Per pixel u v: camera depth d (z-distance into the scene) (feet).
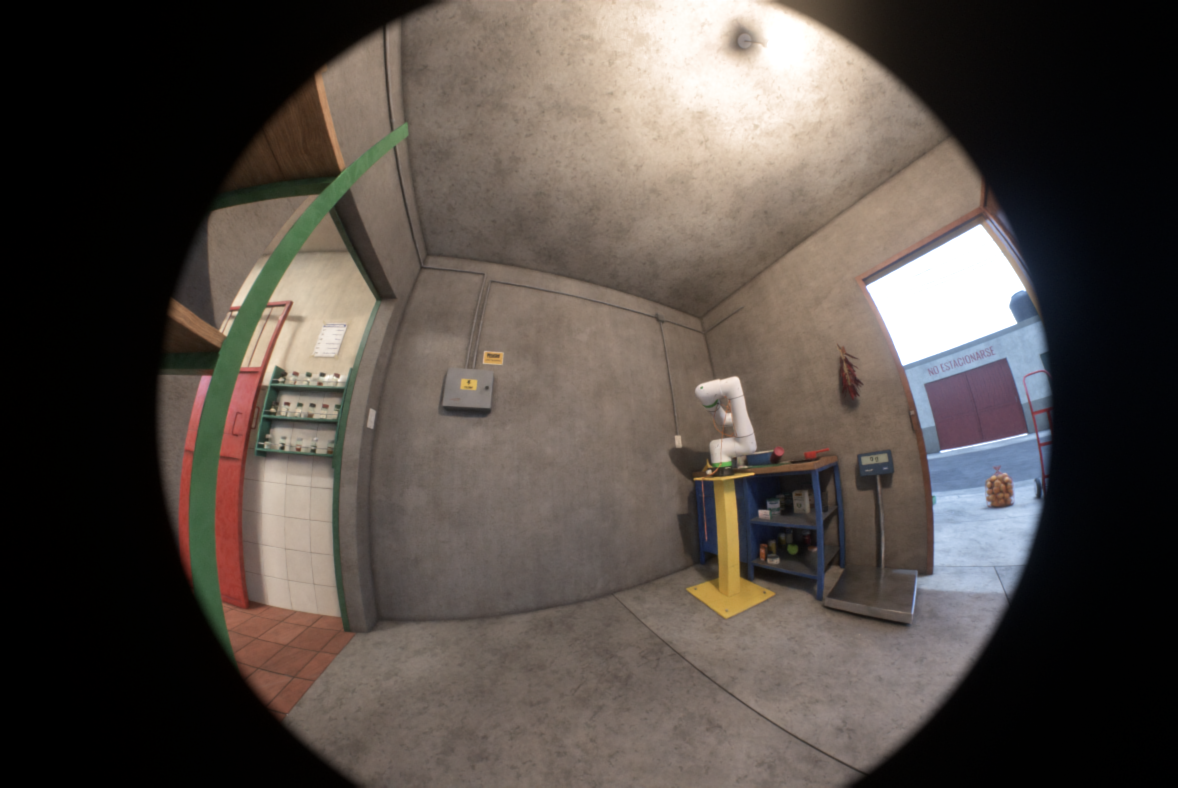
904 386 2.891
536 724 1.437
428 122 1.958
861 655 1.380
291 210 0.913
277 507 2.240
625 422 6.012
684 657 2.463
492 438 4.581
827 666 1.496
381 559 3.046
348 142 1.118
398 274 3.638
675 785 0.712
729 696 1.612
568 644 2.957
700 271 6.291
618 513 5.307
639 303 7.434
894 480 2.977
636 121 2.529
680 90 1.942
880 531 2.929
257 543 1.801
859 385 3.566
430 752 0.804
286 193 0.485
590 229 4.897
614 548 5.038
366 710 0.951
